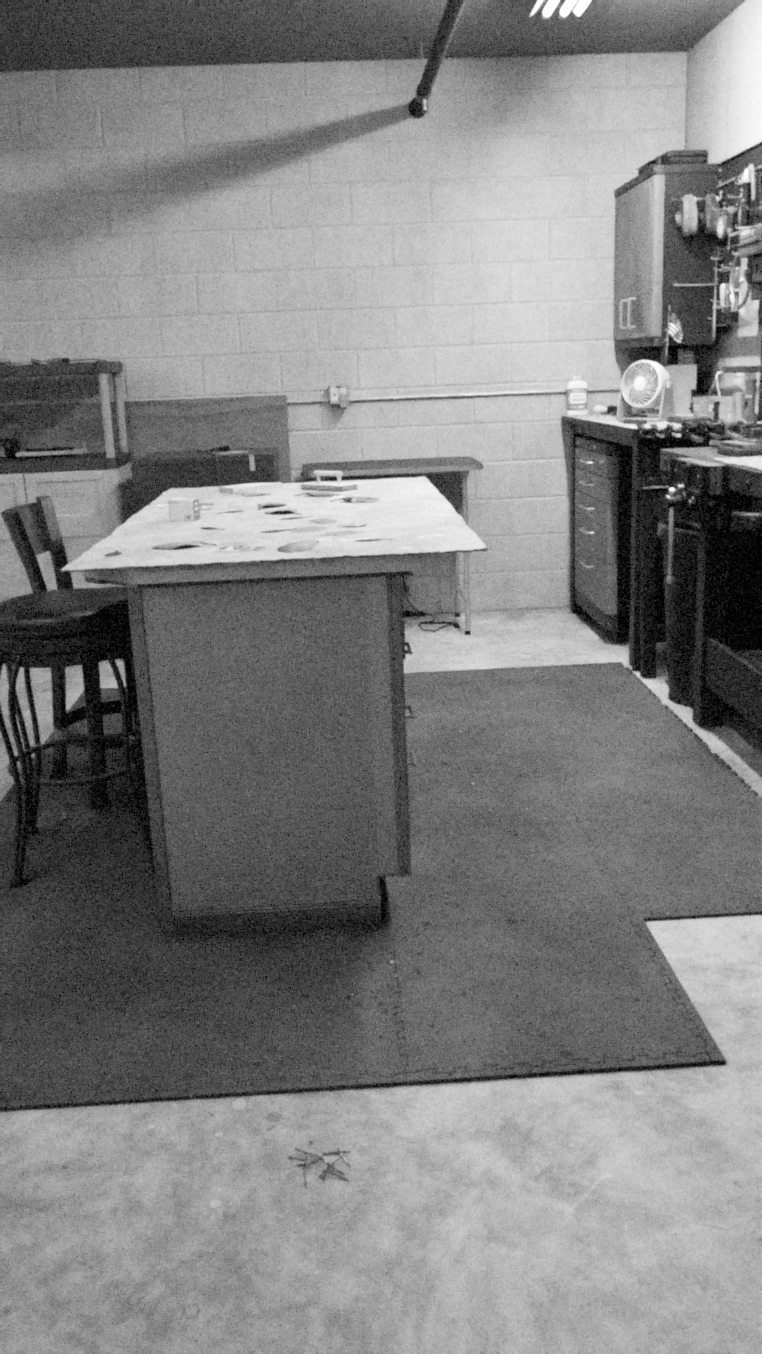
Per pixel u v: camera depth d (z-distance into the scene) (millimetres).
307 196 5769
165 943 2754
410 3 4769
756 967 2556
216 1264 1762
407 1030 2351
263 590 2588
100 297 5843
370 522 3083
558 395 6093
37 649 2959
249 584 2582
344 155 5728
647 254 5290
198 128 5660
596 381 6087
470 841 3274
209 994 2519
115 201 5728
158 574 2542
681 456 4143
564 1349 1585
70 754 4179
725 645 4000
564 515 6263
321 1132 2060
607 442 5382
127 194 5722
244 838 2743
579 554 5962
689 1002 2411
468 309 5954
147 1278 1740
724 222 4991
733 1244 1760
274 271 5858
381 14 4902
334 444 6098
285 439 6049
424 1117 2090
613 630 5463
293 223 5799
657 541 4861
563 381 6079
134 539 2940
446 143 5738
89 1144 2052
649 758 3895
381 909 2883
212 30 5031
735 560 4203
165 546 2749
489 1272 1726
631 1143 1998
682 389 5469
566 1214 1837
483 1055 2255
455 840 3285
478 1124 2065
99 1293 1715
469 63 5647
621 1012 2384
